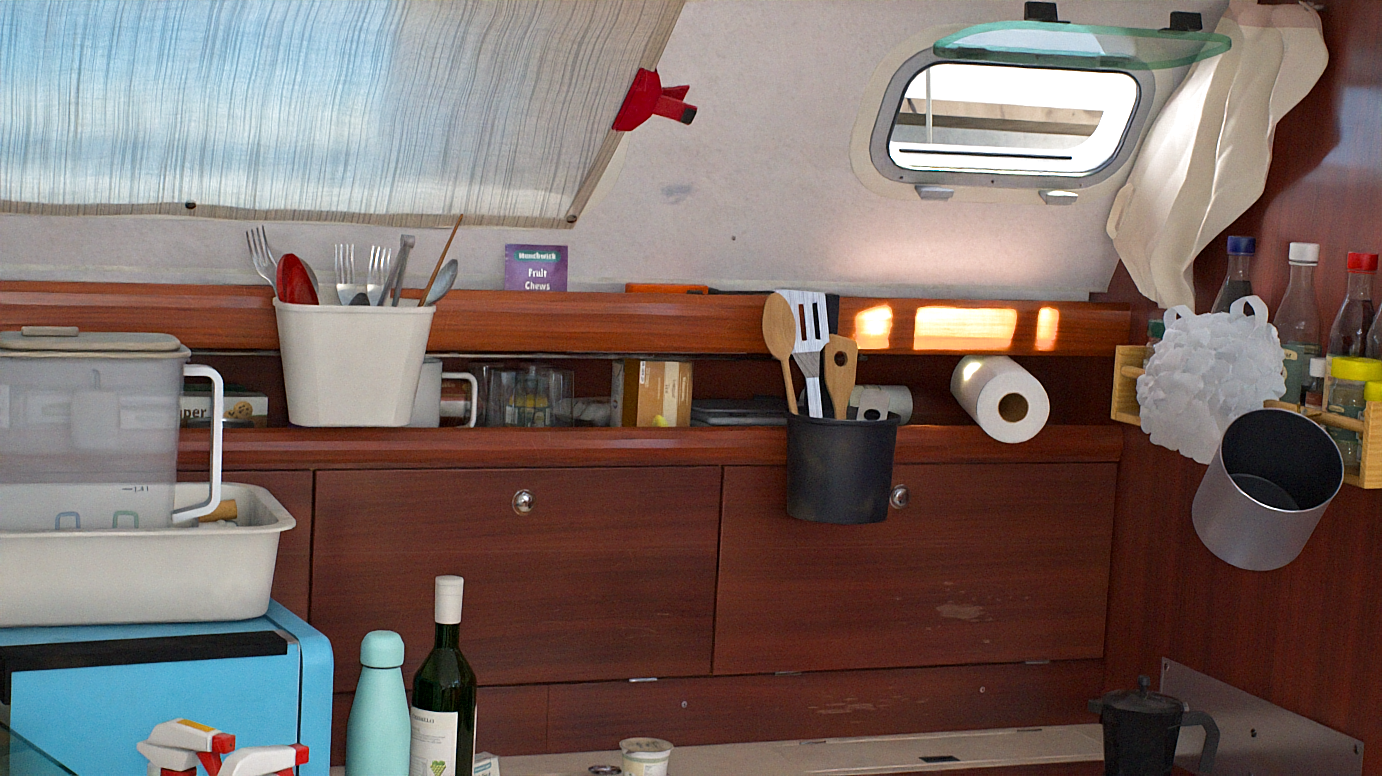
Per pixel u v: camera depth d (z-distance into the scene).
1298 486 2.839
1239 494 2.706
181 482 2.895
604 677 3.211
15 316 2.864
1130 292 3.445
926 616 3.382
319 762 2.614
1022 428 3.238
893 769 3.215
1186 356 2.954
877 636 3.357
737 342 3.218
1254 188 3.146
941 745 3.347
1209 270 3.266
